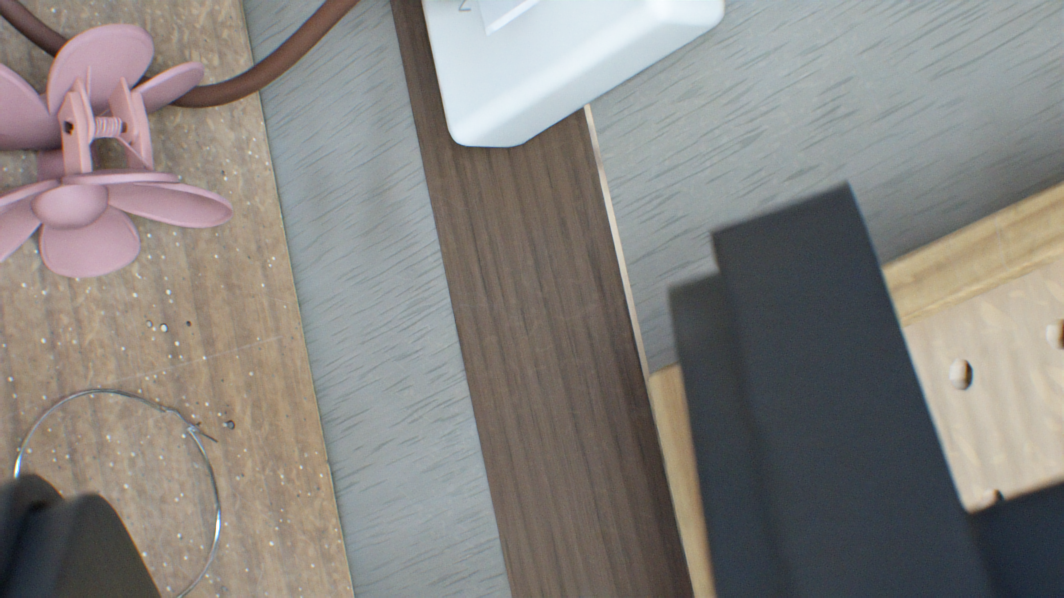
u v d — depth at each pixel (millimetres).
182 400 663
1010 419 457
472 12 598
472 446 643
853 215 82
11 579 84
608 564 600
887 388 70
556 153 613
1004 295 458
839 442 69
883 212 530
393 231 669
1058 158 492
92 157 670
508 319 629
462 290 644
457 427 648
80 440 641
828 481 67
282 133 711
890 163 528
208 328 675
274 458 675
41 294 647
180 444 658
